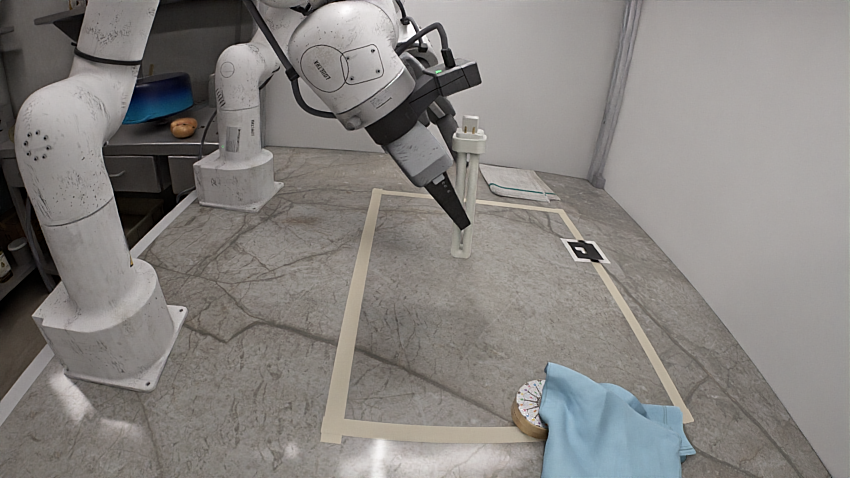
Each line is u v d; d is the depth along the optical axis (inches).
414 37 12.79
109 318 10.30
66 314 9.79
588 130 36.53
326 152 35.97
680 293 21.81
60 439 8.14
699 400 13.91
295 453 10.78
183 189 41.46
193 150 39.07
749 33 16.22
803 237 13.53
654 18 26.61
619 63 31.77
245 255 19.90
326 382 13.65
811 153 12.88
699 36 21.18
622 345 17.15
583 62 32.80
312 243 21.87
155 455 9.18
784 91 14.28
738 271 18.44
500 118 35.92
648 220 29.22
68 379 10.26
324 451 11.07
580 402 11.98
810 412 11.32
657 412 12.90
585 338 17.45
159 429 10.06
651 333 18.08
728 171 19.66
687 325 18.87
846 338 10.22
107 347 10.15
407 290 19.28
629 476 9.80
